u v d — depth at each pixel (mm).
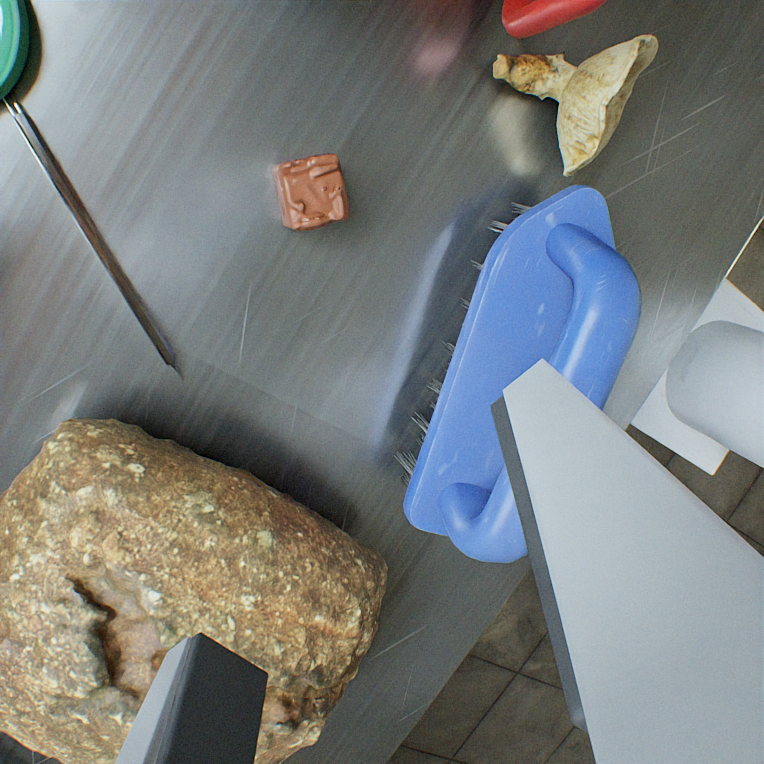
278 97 250
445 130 271
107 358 260
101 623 209
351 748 354
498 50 267
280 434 289
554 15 203
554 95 264
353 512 311
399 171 271
